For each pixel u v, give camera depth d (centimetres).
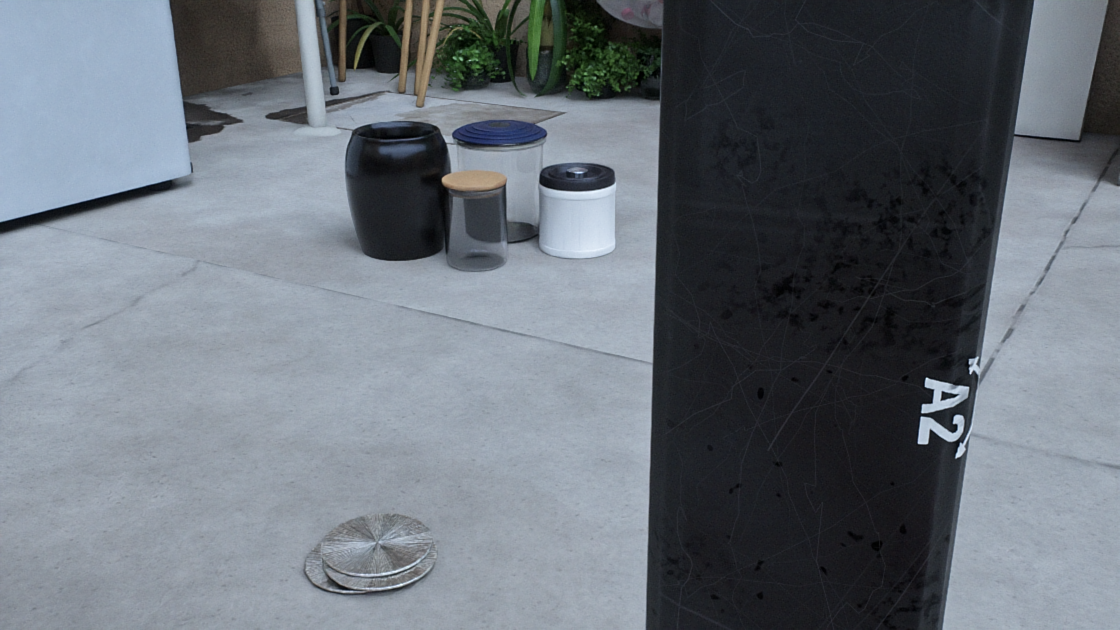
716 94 12.2
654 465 14.3
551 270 178.9
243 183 228.7
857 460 13.2
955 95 11.4
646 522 110.3
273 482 117.9
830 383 12.9
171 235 196.8
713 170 12.5
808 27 11.6
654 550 14.7
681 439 13.8
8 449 125.0
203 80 319.3
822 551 13.7
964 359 12.5
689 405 13.6
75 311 163.5
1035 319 158.7
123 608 98.2
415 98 311.5
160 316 161.5
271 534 108.8
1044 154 247.4
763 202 12.4
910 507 13.2
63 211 210.6
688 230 12.8
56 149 199.9
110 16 202.9
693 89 12.3
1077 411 132.2
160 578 102.2
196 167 240.9
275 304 165.7
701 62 12.1
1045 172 233.2
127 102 209.3
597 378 141.2
